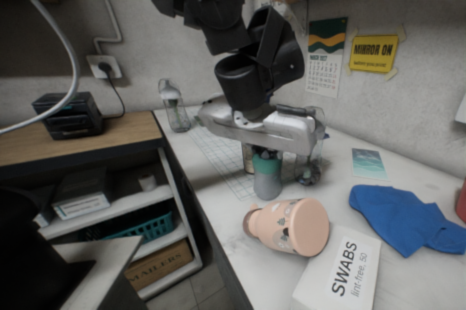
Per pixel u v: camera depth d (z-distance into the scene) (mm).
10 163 487
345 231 276
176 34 902
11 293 207
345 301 197
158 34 863
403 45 552
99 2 724
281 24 221
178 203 848
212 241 850
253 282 265
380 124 674
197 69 1012
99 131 661
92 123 644
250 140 334
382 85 630
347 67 708
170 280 986
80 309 242
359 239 265
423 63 527
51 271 240
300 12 813
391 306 248
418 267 297
